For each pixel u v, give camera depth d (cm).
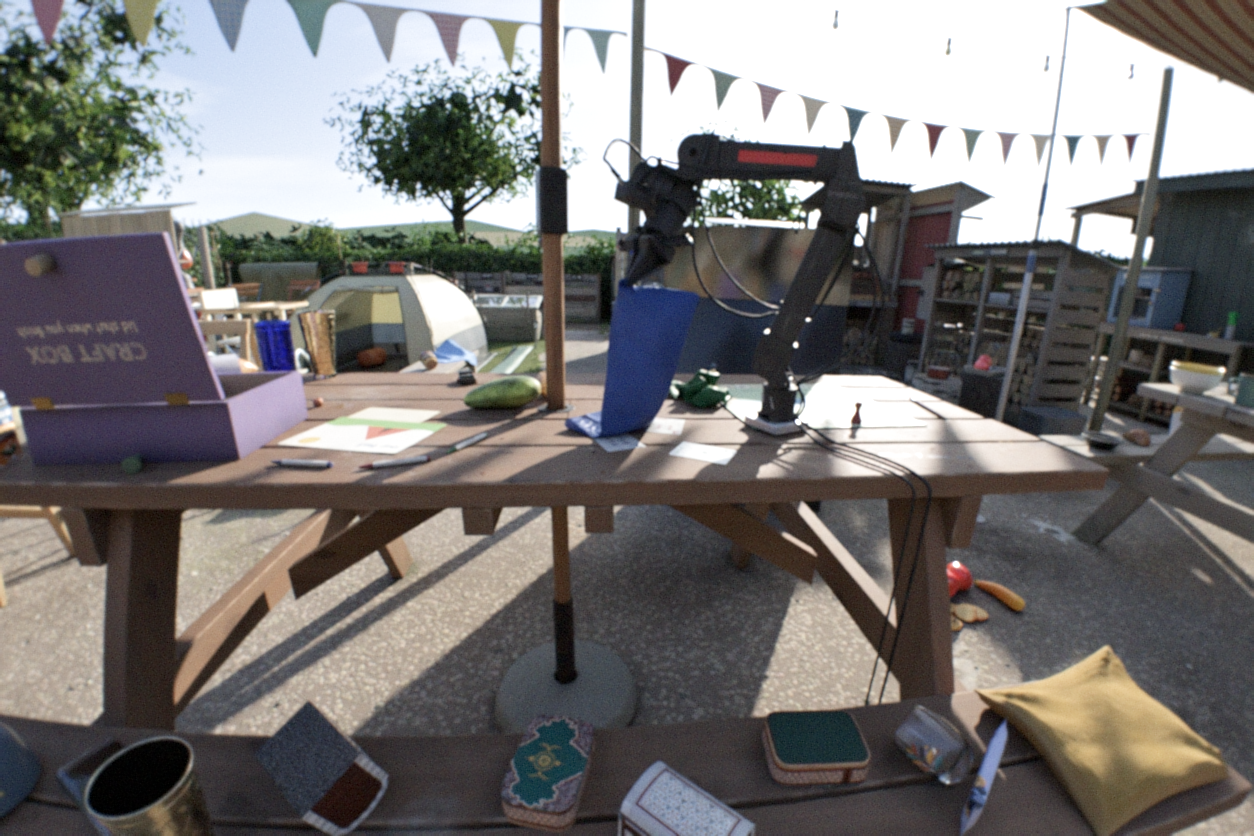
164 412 62.7
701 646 140.4
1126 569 179.5
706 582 170.5
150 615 64.8
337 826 46.8
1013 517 222.7
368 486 61.5
